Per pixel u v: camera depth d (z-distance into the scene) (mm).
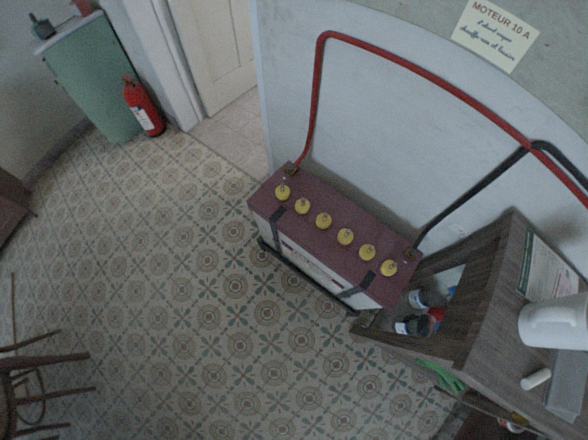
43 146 1139
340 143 592
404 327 672
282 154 836
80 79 793
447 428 764
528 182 301
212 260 1064
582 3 80
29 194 1158
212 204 1180
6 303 825
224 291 1010
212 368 869
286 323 970
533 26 137
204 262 1058
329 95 479
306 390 855
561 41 125
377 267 576
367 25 292
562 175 230
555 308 177
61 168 1264
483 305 288
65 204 1142
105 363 812
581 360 219
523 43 160
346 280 599
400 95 369
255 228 1138
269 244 946
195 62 1034
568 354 227
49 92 965
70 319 870
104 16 670
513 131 253
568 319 161
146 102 1122
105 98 996
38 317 838
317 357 916
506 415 432
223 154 1314
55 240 1037
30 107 896
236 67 1323
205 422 764
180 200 1182
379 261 584
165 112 1311
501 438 601
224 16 958
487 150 326
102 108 1019
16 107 803
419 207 576
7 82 661
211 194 1203
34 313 842
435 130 376
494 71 224
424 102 347
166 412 761
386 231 618
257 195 644
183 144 1343
